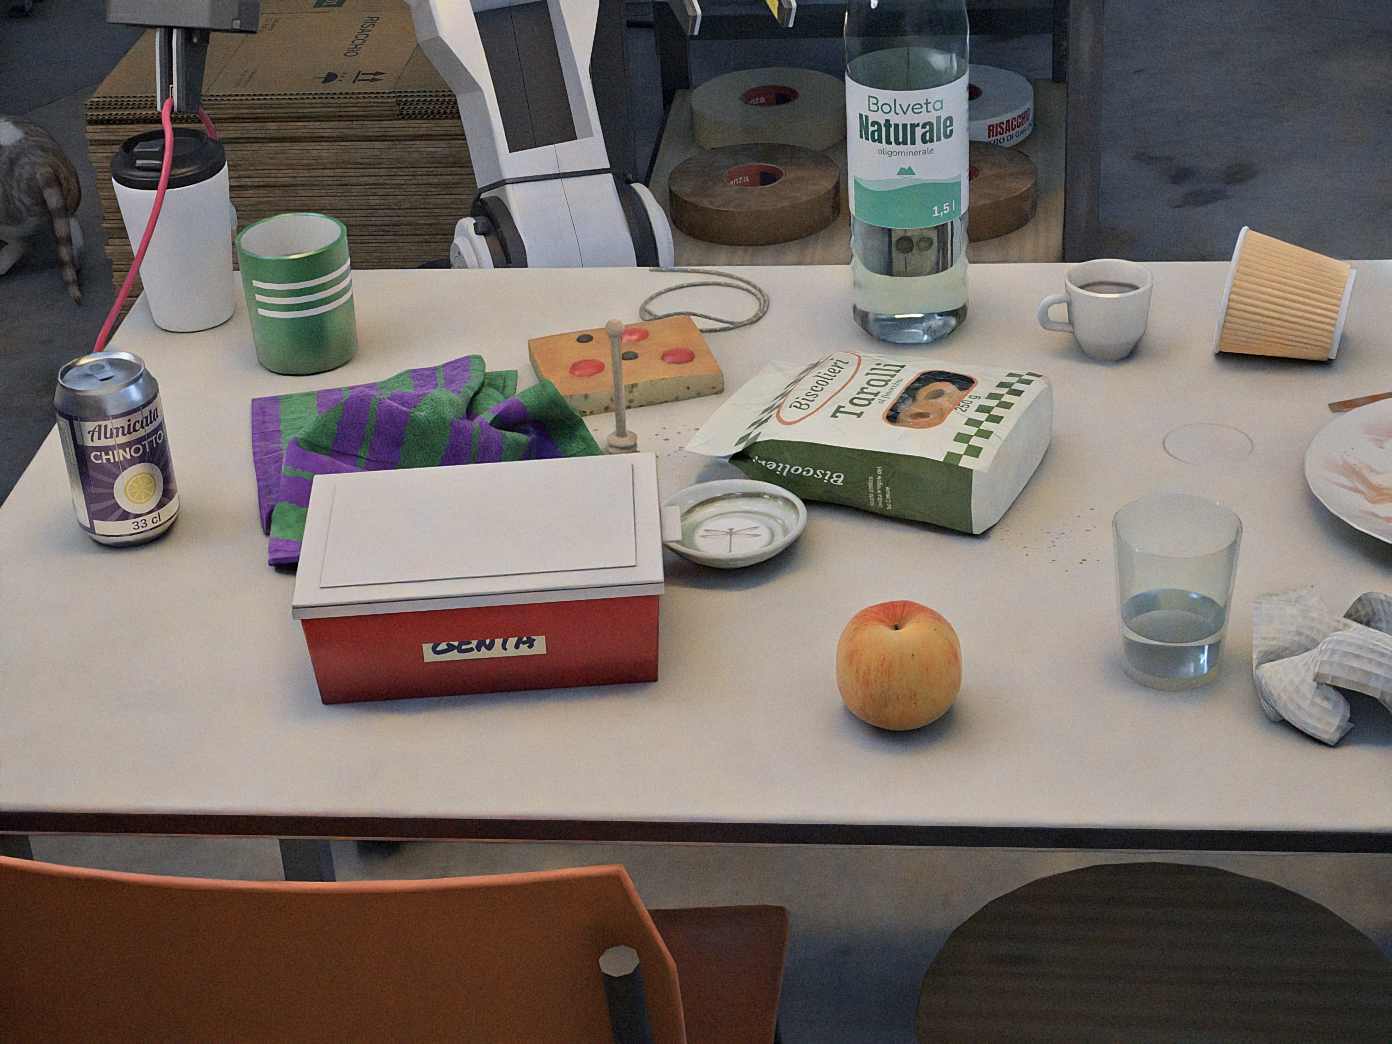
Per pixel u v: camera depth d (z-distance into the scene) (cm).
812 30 377.6
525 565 145.2
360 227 317.5
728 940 171.4
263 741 144.9
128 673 151.8
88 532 164.0
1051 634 149.8
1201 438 169.1
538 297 193.7
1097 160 302.5
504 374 181.9
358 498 153.0
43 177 360.9
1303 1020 161.1
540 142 241.7
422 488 153.6
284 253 186.9
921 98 172.6
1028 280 191.5
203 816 139.9
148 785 141.8
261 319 182.7
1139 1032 161.1
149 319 194.2
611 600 144.4
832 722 143.4
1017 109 341.8
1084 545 158.2
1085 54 296.0
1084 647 148.5
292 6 337.9
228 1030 130.1
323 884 123.1
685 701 146.0
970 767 139.0
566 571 144.7
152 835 141.1
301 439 162.7
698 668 148.8
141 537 163.8
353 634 144.9
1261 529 158.7
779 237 320.1
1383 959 165.6
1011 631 150.3
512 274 197.6
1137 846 134.7
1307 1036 159.9
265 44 325.7
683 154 347.6
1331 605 150.8
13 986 131.6
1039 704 143.8
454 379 178.9
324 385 183.0
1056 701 143.9
